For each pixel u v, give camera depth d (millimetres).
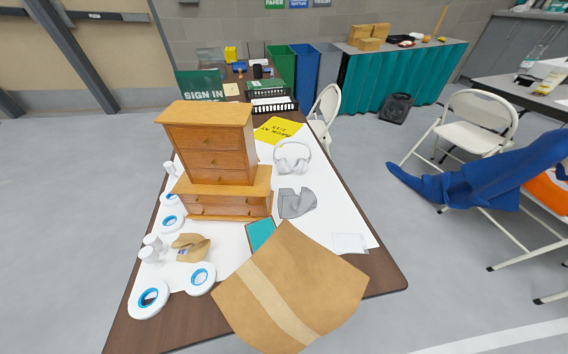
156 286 536
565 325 1137
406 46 2464
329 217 710
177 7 2254
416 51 2472
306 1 2432
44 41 2377
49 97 2721
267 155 974
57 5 2183
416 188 1765
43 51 2429
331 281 553
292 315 501
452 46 2511
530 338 1092
